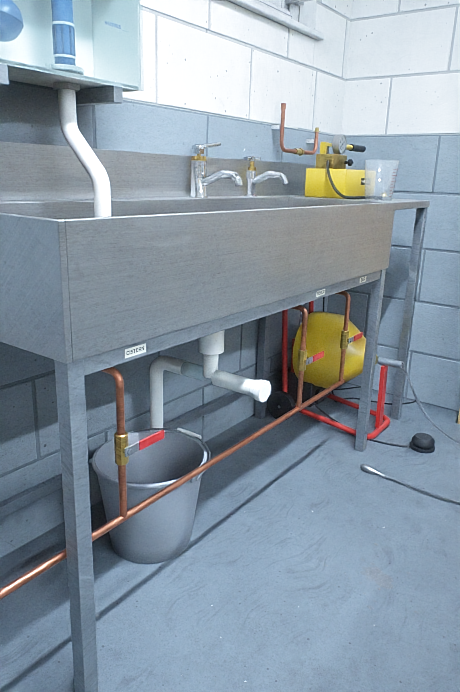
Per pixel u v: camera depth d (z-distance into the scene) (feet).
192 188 5.420
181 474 5.111
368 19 7.448
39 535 4.912
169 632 3.933
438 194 7.402
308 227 4.447
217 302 3.651
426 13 7.020
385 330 8.236
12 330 2.955
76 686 3.411
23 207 3.803
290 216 4.189
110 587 4.338
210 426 6.734
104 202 3.858
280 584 4.427
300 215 4.307
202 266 3.451
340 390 8.515
